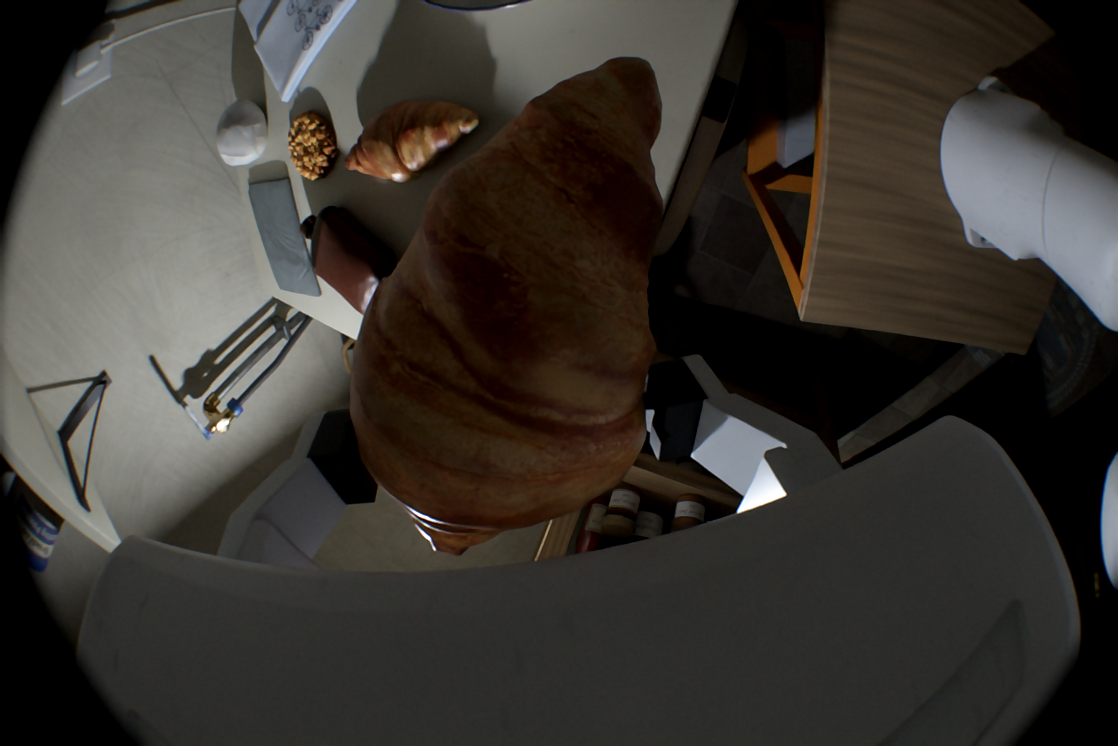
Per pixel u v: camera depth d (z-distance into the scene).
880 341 1.031
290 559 0.050
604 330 0.057
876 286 0.299
